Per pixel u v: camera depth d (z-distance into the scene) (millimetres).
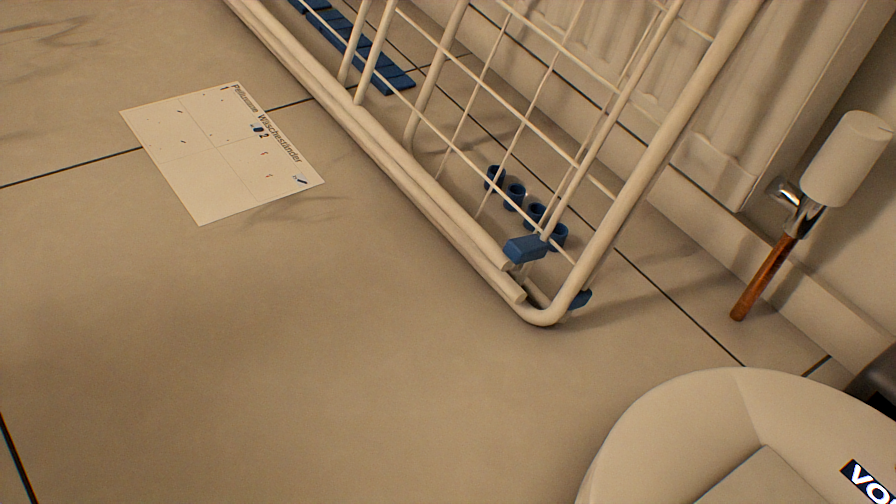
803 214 698
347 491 617
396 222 837
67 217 771
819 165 663
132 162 839
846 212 744
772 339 802
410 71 1043
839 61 619
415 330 739
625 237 876
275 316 726
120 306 707
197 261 757
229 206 814
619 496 558
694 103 603
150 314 706
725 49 576
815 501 574
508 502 632
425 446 656
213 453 622
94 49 968
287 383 678
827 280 785
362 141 874
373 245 808
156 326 698
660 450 590
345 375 692
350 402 674
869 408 649
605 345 762
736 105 685
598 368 741
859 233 741
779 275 815
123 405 639
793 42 628
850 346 777
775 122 660
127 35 999
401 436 659
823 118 690
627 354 759
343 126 925
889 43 661
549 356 742
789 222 714
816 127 695
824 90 643
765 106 668
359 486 622
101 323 691
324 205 838
